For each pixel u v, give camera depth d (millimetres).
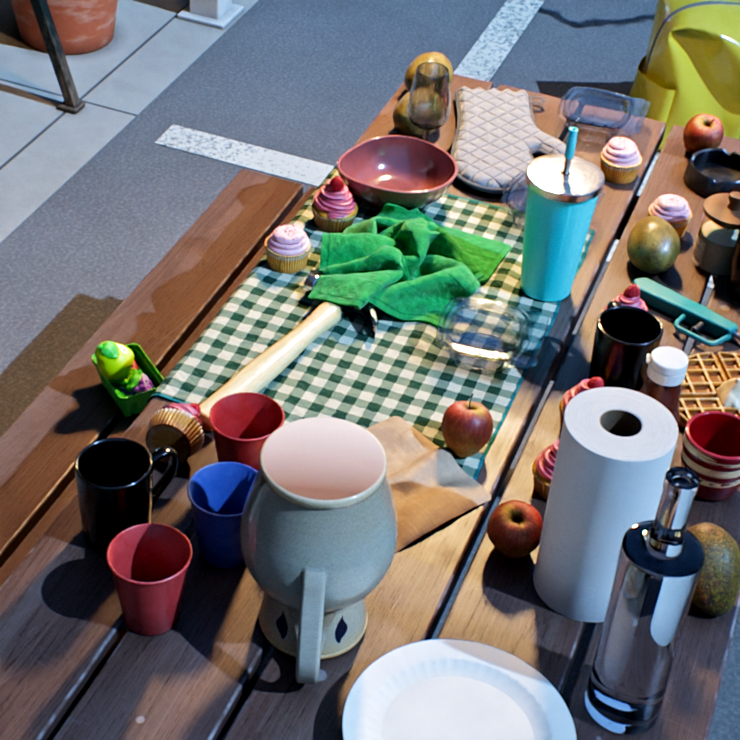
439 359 1900
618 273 2078
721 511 1717
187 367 1850
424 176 2202
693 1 3676
